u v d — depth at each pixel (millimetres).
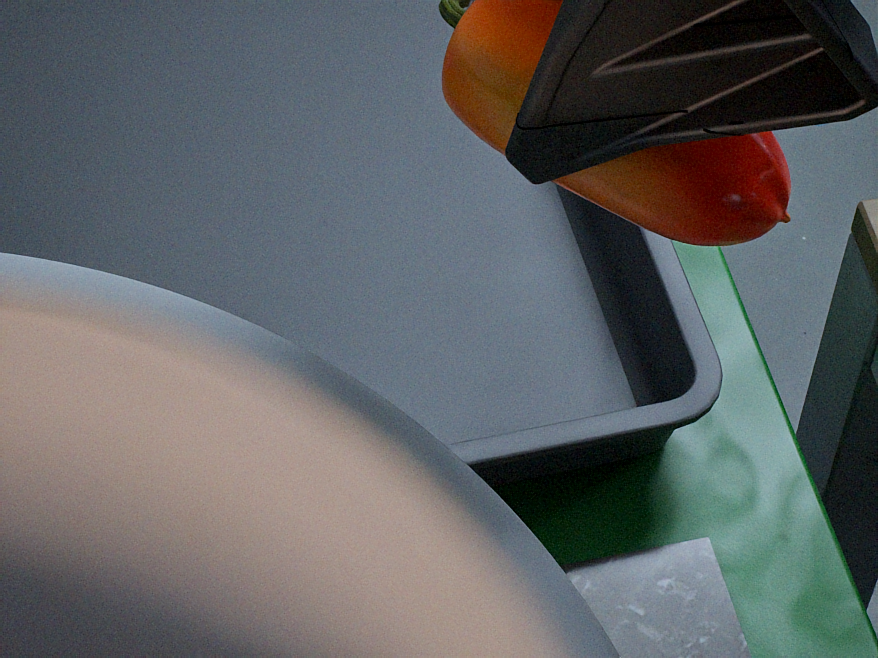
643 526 681
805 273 1769
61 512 427
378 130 782
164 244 748
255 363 376
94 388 394
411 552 366
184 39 810
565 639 342
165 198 762
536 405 707
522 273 741
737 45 392
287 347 379
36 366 394
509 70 439
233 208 759
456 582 357
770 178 443
